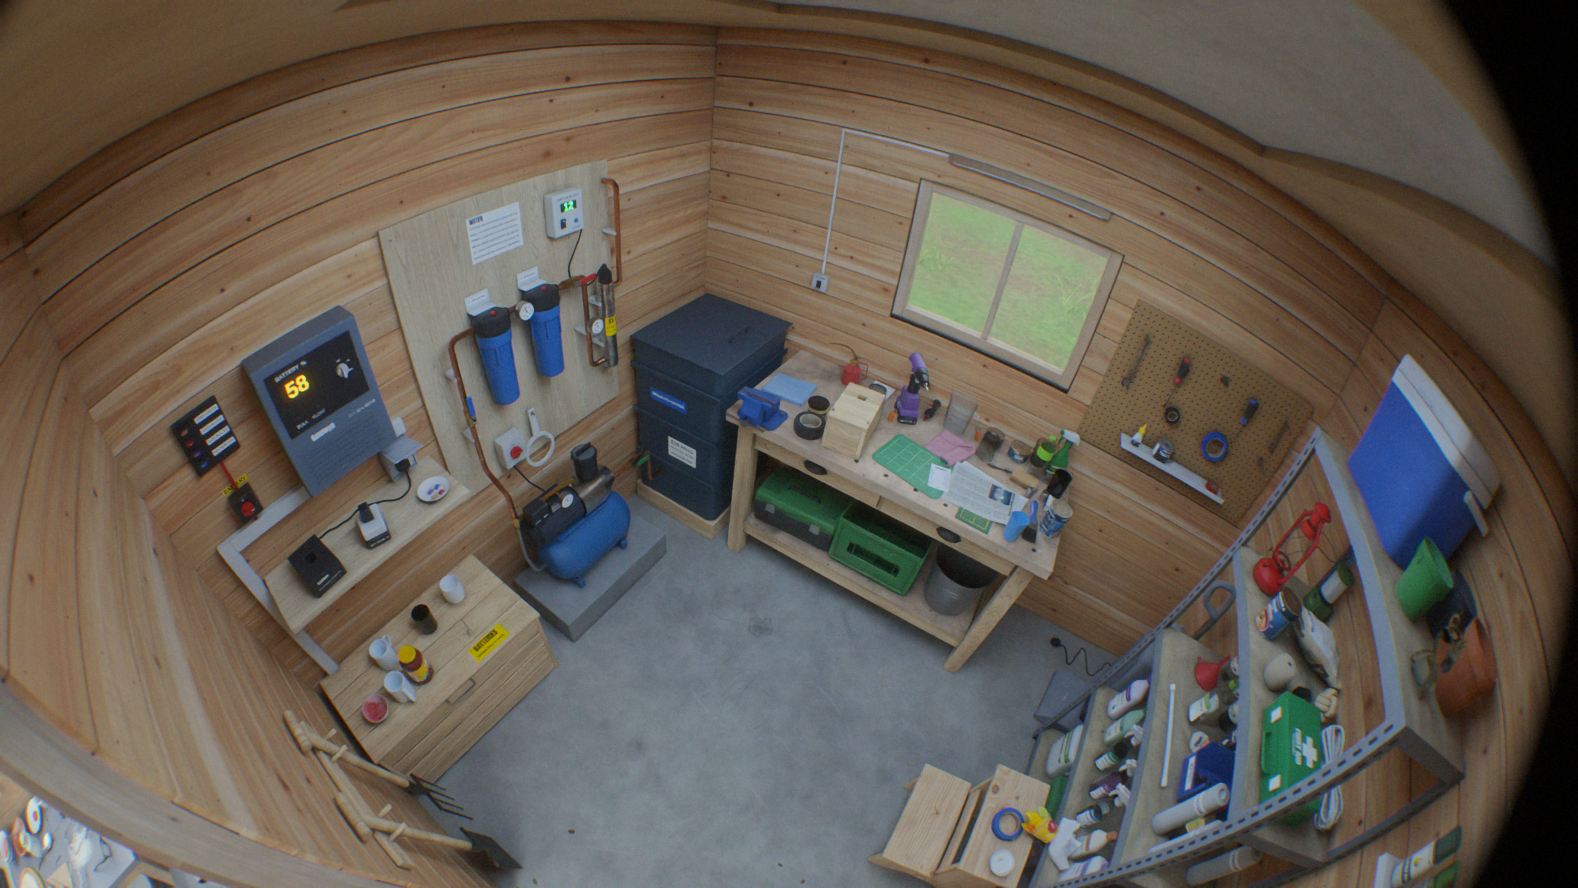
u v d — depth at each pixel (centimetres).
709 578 259.6
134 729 31.9
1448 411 29.9
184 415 88.1
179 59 24.0
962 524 174.1
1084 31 48.1
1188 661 123.4
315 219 100.9
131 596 51.9
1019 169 149.4
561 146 154.8
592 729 200.0
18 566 20.4
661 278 233.6
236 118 68.6
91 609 35.8
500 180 143.3
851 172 187.5
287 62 65.8
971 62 135.8
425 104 109.2
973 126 150.0
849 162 185.5
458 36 103.8
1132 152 120.6
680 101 186.2
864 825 174.6
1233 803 57.7
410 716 151.7
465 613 184.4
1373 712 46.4
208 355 89.8
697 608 246.8
